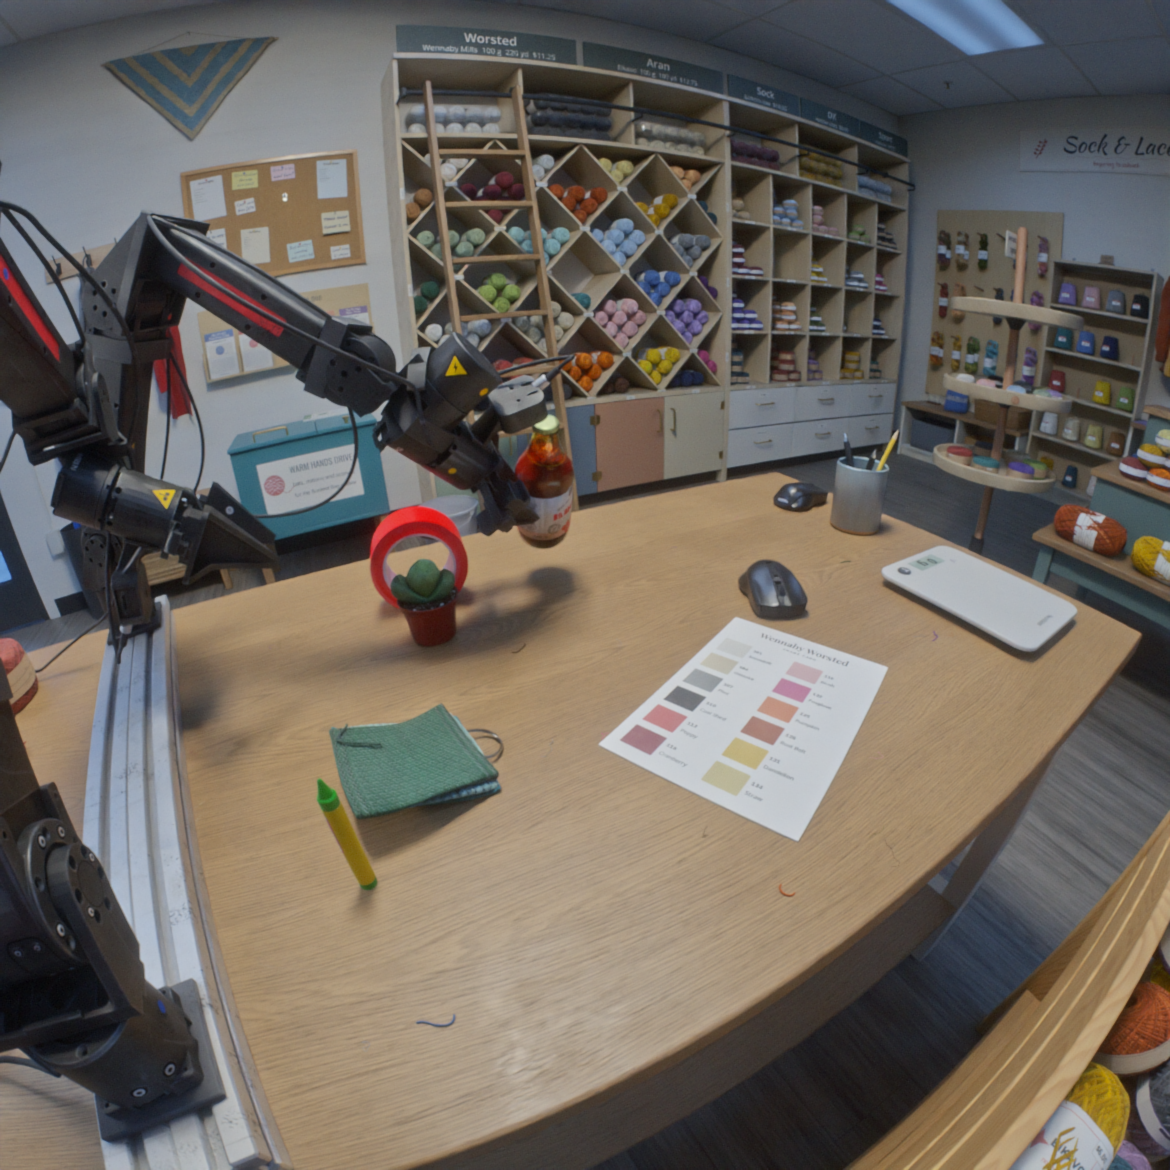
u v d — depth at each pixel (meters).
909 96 2.846
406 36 1.694
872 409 3.895
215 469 2.460
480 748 0.447
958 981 0.816
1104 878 0.917
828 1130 0.631
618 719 0.472
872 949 0.748
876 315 3.863
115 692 0.456
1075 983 0.331
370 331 0.476
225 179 1.902
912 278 3.818
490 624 0.617
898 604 0.614
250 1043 0.226
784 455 3.656
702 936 0.294
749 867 0.335
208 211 1.933
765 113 2.557
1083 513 1.412
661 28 2.343
